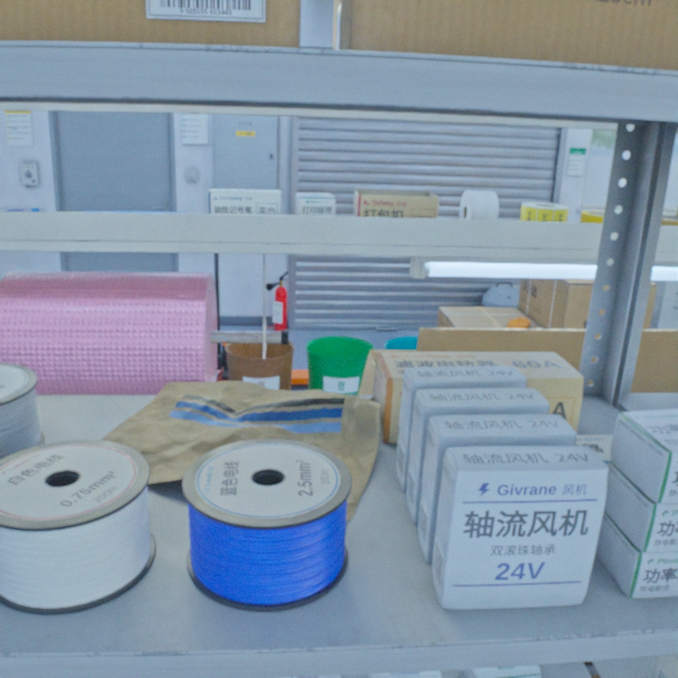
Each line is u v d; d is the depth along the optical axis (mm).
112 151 5366
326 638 520
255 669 512
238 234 1181
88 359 1220
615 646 538
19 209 5375
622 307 952
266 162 5274
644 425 566
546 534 536
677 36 458
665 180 920
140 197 5504
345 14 498
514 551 539
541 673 1027
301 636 522
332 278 5735
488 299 5627
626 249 940
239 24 447
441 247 1220
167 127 5344
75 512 525
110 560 544
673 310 5569
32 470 583
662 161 911
